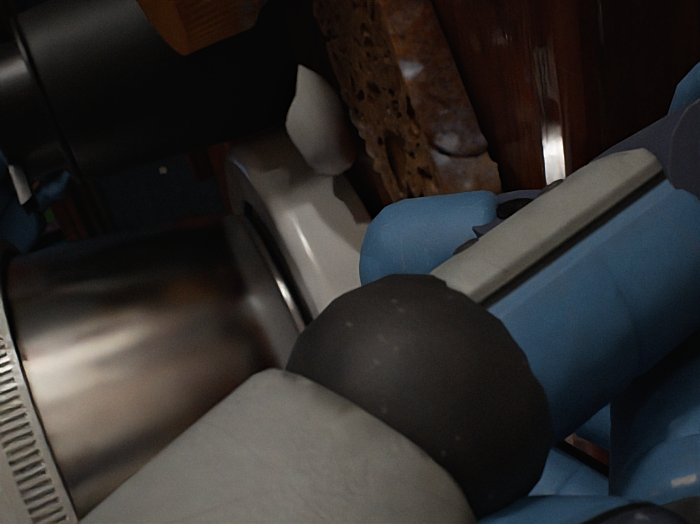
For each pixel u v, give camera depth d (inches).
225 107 17.09
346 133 14.38
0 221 23.66
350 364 2.26
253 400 2.23
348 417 2.12
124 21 16.23
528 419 2.27
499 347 2.29
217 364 15.19
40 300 15.58
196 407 14.91
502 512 2.30
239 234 17.11
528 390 2.29
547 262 2.44
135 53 16.20
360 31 10.59
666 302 2.51
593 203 2.54
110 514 2.09
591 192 2.56
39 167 17.14
